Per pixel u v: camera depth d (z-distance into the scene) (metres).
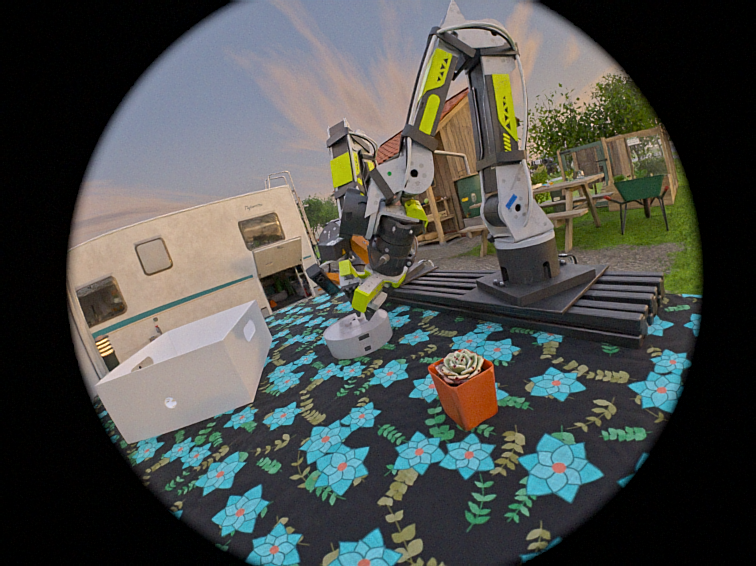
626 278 0.371
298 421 0.359
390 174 0.367
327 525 0.205
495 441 0.242
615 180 4.252
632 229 3.016
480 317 0.483
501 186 0.395
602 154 4.516
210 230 3.933
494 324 0.459
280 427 0.356
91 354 0.717
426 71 0.374
